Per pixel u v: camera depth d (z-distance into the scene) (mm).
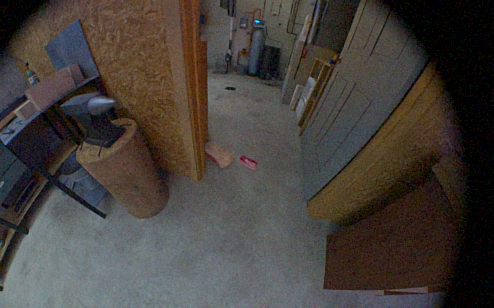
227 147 1317
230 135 1421
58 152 1147
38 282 569
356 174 530
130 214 941
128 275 723
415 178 330
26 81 569
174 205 989
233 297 687
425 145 221
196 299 679
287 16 1551
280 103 1982
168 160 1012
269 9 1548
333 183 712
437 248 143
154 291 688
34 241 734
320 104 999
